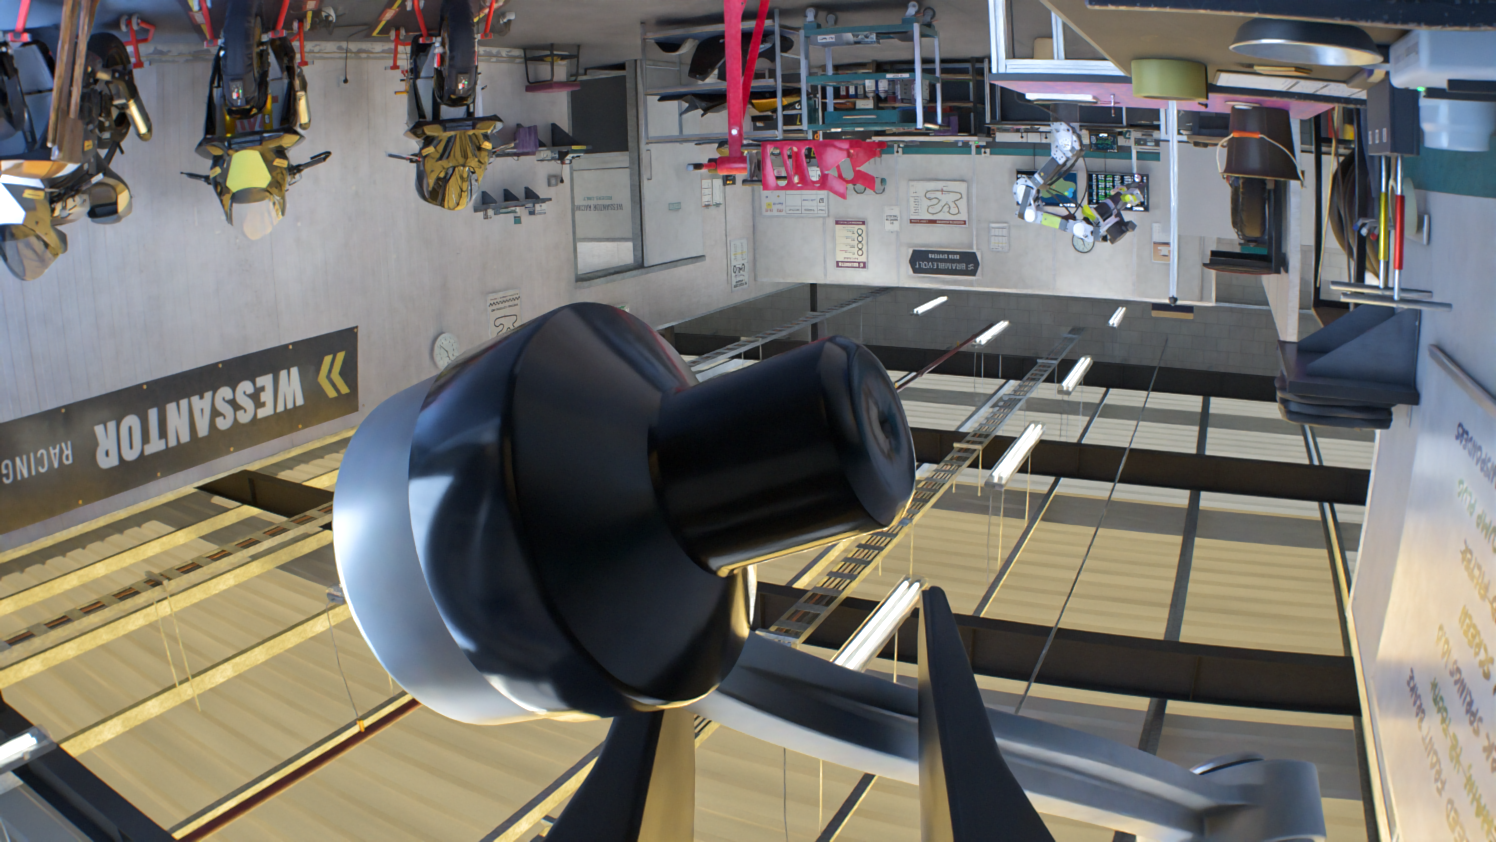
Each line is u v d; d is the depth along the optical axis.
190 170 5.397
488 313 8.183
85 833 3.873
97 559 7.815
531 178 8.523
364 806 4.713
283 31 4.047
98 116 3.734
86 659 5.947
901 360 13.907
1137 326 14.093
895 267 11.630
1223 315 13.418
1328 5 0.573
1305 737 4.787
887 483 0.078
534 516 0.075
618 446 0.081
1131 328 14.143
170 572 5.158
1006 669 5.703
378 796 4.792
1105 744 0.155
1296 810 0.186
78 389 4.806
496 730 5.538
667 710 0.118
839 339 0.081
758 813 4.756
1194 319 13.648
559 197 8.906
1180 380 12.129
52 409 4.636
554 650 0.077
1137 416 11.770
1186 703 5.397
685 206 10.748
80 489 4.837
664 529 0.081
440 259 7.620
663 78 10.112
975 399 12.877
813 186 4.502
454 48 4.885
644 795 0.107
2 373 4.335
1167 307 2.549
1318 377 1.497
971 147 10.875
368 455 0.087
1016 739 0.143
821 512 0.077
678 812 0.123
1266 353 13.208
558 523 0.076
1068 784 0.155
